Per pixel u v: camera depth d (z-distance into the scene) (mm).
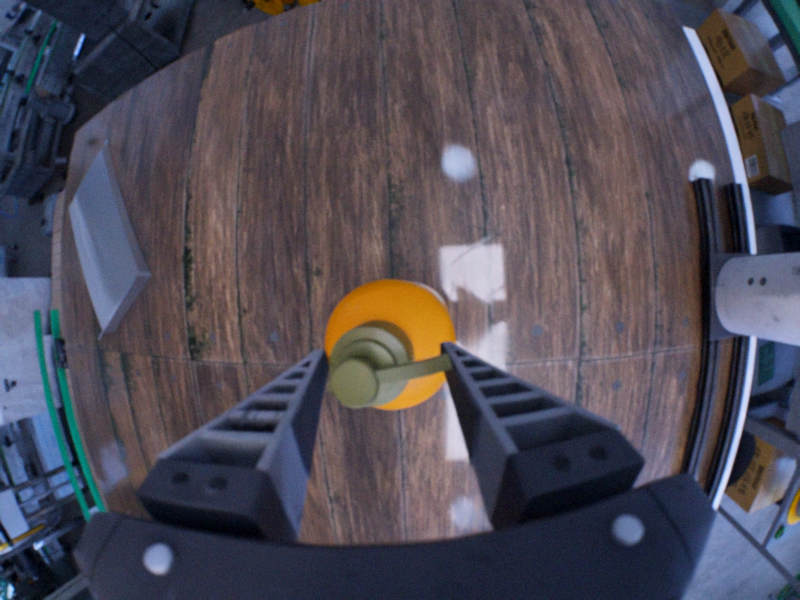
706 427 254
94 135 451
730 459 261
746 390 257
